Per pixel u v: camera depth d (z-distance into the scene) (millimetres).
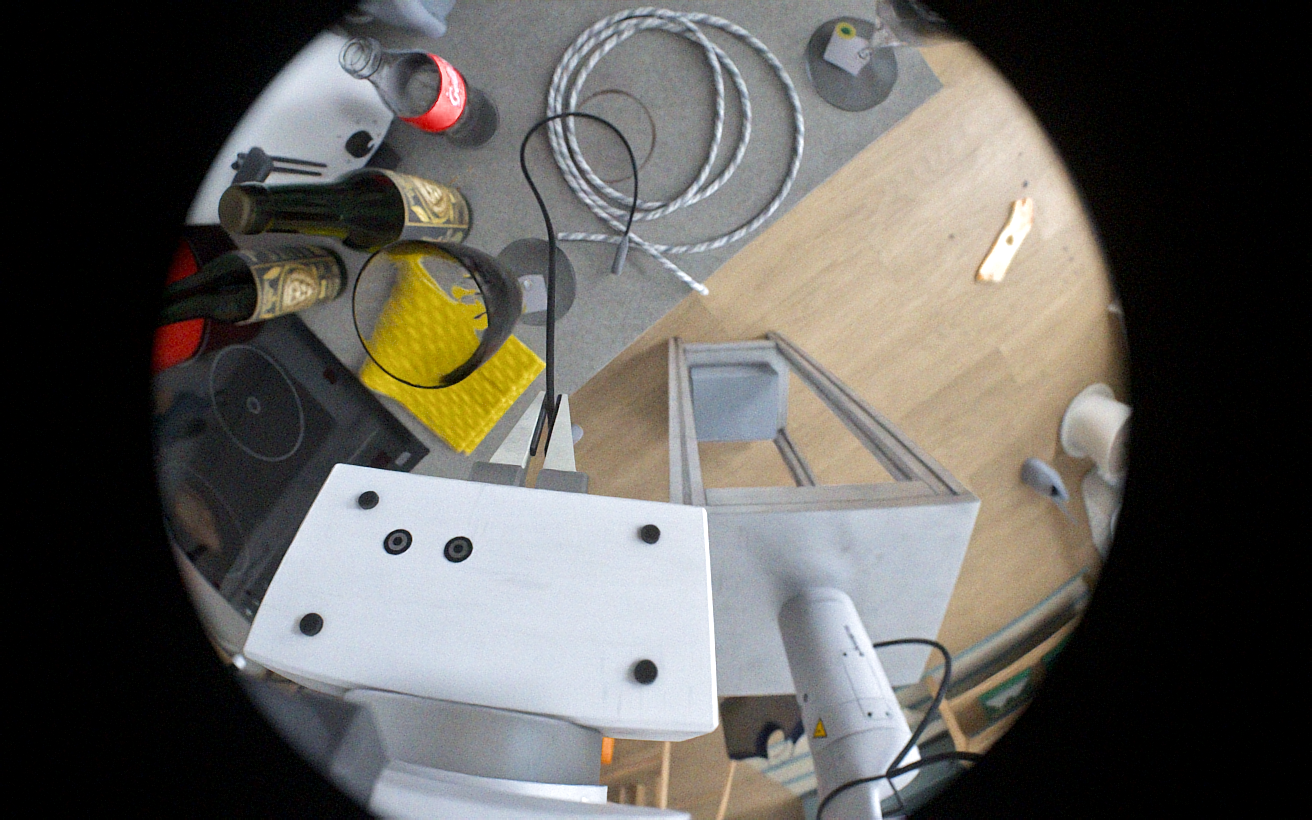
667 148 356
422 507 126
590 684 100
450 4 310
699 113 344
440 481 133
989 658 1763
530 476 1544
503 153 365
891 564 459
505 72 340
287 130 250
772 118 341
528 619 109
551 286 189
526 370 429
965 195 1119
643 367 1370
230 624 652
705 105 342
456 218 346
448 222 334
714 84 335
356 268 409
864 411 692
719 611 497
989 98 1009
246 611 616
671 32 322
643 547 127
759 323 1297
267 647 92
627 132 353
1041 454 1386
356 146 310
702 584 121
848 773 289
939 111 1045
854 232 1185
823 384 819
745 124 340
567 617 111
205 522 551
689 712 98
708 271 391
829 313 1272
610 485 1536
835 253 1210
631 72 336
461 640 103
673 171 362
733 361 1192
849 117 336
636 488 1534
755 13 312
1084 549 1526
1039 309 1212
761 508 451
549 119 336
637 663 103
